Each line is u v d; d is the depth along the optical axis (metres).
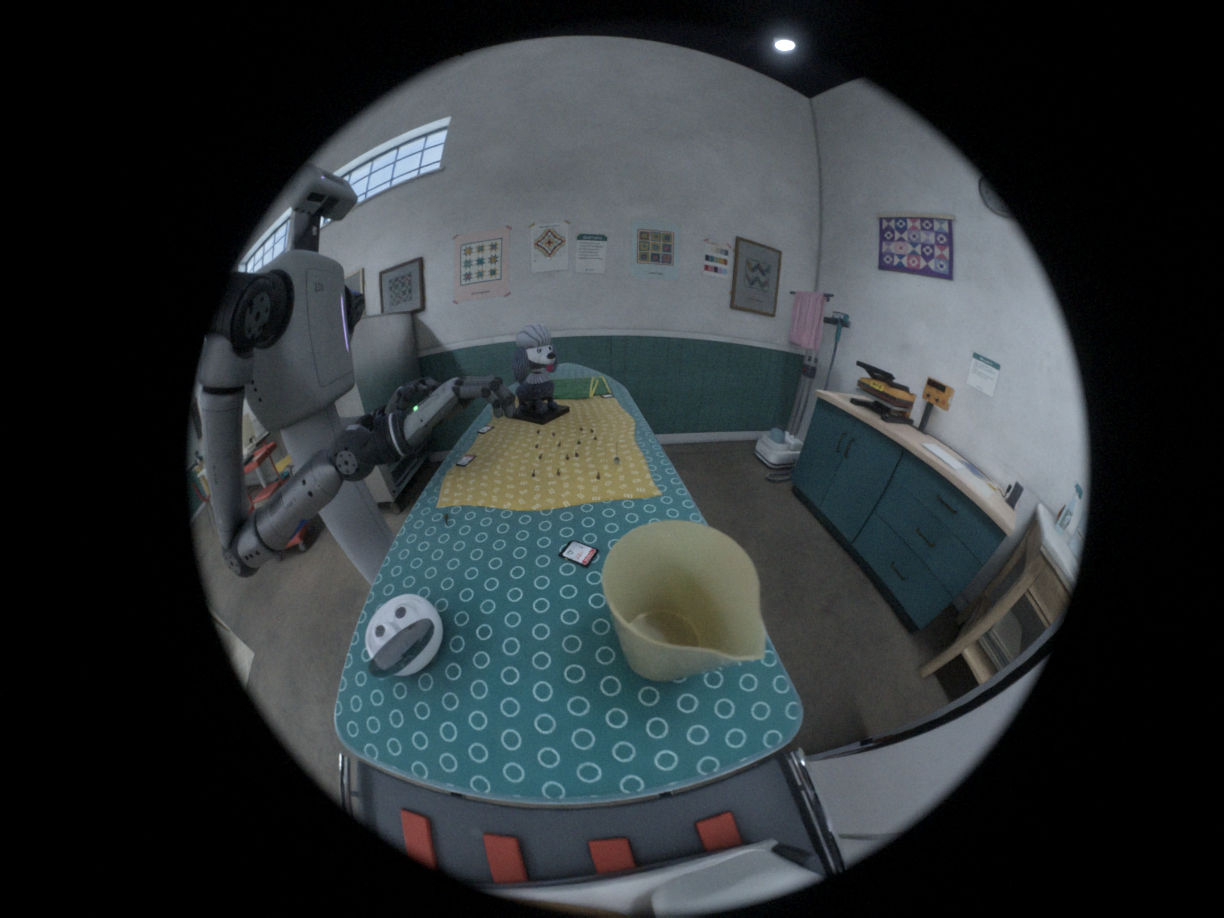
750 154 1.073
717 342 2.004
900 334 1.173
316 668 0.391
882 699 0.551
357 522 0.379
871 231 1.030
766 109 0.711
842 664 0.760
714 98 0.688
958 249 0.438
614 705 0.133
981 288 0.417
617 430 0.484
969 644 0.361
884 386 1.071
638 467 0.381
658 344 1.932
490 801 0.313
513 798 0.066
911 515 0.870
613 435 0.465
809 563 1.282
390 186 0.641
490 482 0.332
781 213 1.416
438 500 0.291
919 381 1.117
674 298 1.763
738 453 2.349
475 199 1.023
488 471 0.354
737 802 0.073
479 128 0.624
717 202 1.353
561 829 0.055
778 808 0.061
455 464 0.365
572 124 0.809
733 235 1.525
